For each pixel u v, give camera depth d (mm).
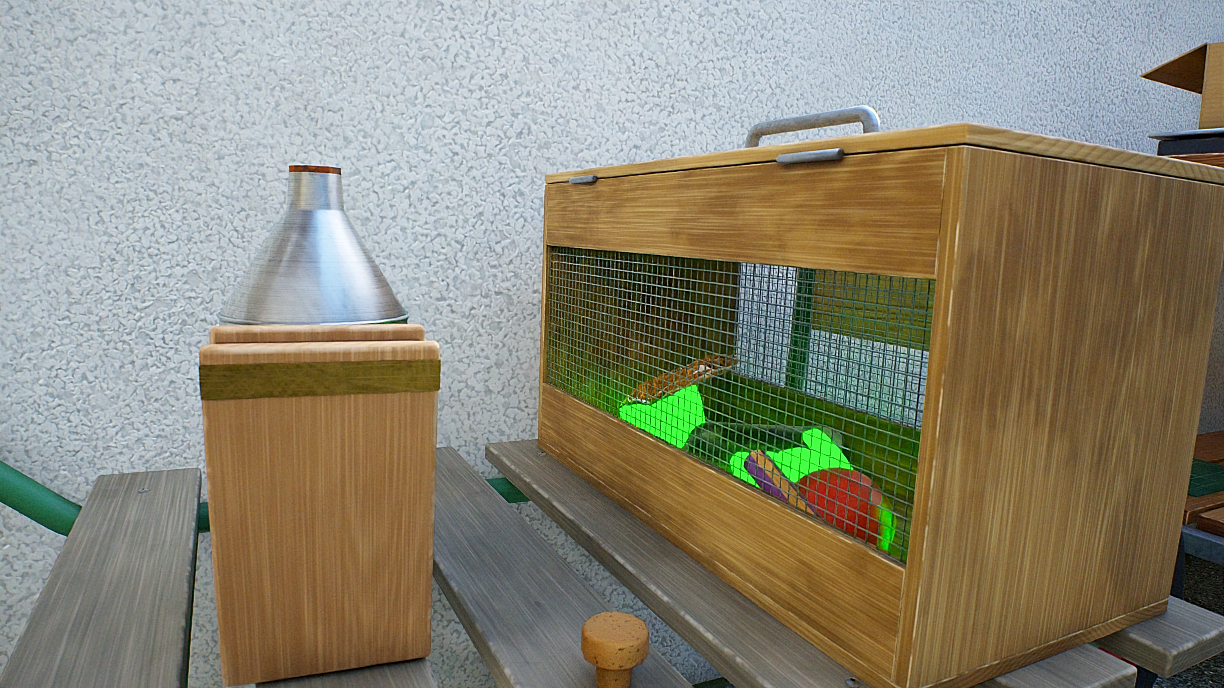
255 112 716
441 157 801
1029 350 372
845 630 406
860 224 389
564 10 836
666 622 481
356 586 369
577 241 703
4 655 683
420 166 792
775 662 411
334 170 431
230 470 330
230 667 357
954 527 365
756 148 464
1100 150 375
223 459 327
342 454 347
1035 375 377
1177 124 1396
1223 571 1497
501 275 849
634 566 526
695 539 538
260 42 709
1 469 590
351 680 378
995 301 355
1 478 586
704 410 888
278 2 710
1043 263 367
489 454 801
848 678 395
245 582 348
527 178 846
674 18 897
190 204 703
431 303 819
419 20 770
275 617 358
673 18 897
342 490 352
